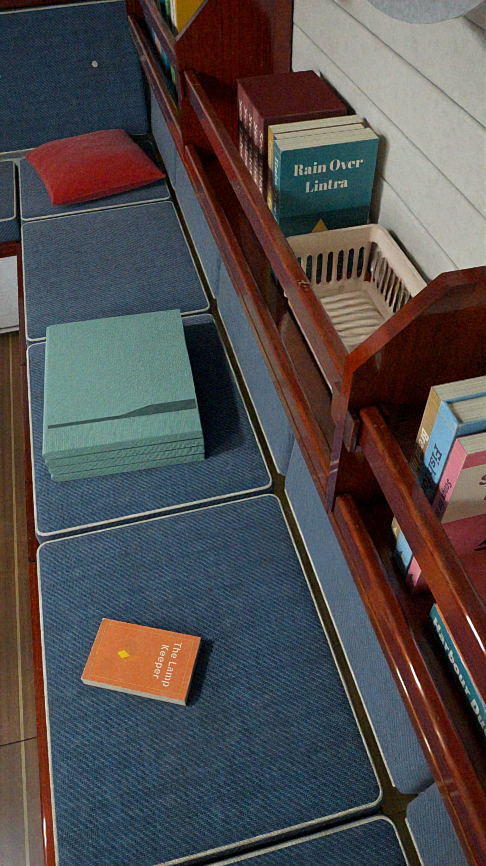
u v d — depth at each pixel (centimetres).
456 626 43.8
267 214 75.1
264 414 137.5
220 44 104.7
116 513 130.3
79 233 198.8
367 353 51.4
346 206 85.7
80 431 131.5
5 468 196.9
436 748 49.8
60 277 183.8
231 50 105.8
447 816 78.8
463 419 46.0
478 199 64.3
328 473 66.0
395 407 56.6
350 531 61.7
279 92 91.5
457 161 66.5
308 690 106.2
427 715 50.5
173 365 143.6
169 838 92.5
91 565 122.5
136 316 155.6
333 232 83.6
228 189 111.0
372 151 80.7
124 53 220.3
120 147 211.8
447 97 66.3
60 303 175.8
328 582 111.1
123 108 231.7
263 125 86.5
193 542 125.3
